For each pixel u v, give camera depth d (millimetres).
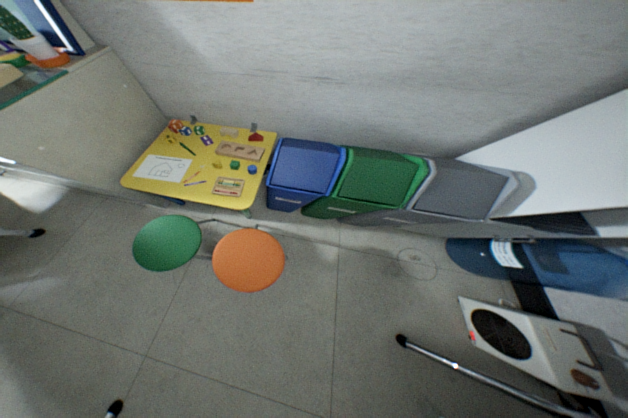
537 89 421
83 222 1060
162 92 706
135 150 746
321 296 822
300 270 885
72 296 849
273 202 829
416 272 867
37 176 745
